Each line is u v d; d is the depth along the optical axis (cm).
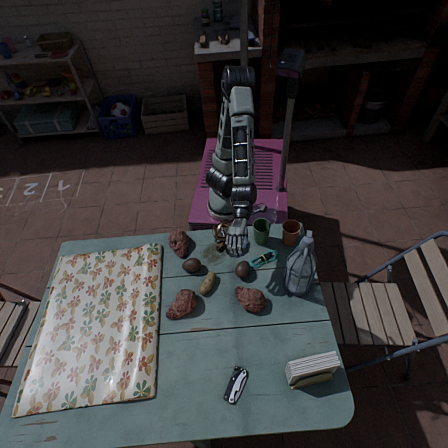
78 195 266.6
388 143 290.6
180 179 273.2
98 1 265.1
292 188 259.0
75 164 294.1
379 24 273.3
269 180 176.3
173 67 309.8
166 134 318.6
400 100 278.3
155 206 253.6
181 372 102.2
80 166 291.8
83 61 300.5
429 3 229.7
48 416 96.4
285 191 170.0
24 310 150.8
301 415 93.0
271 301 116.4
